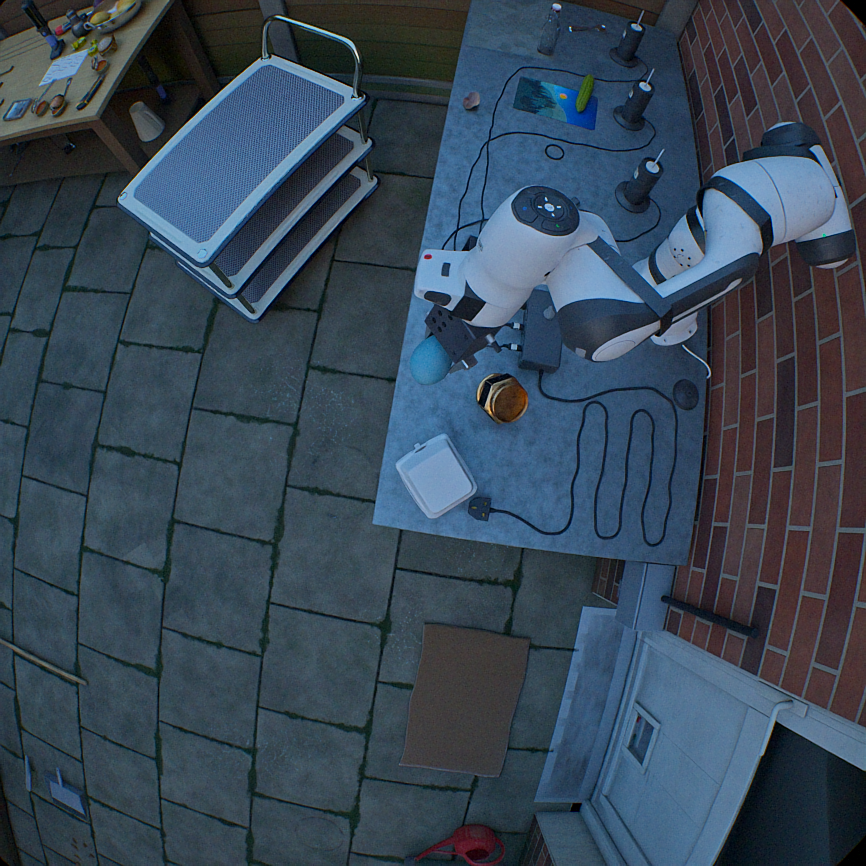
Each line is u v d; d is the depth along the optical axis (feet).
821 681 1.922
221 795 5.794
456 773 5.879
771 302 3.086
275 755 5.900
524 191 1.619
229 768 5.859
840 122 2.034
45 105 4.051
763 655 2.534
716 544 3.485
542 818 5.593
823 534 2.258
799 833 2.089
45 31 3.790
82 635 6.072
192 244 4.454
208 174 4.569
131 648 6.066
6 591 6.127
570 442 3.767
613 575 5.534
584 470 3.742
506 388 3.512
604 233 1.801
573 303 1.770
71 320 6.645
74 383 6.522
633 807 4.656
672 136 4.124
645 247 3.963
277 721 5.966
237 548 6.251
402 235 6.744
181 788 5.793
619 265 1.722
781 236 1.596
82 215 6.876
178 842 5.644
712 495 3.696
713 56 3.706
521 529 3.692
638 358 3.844
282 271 6.191
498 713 5.956
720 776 3.379
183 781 5.811
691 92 4.360
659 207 3.981
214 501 6.323
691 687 4.462
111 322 6.629
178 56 6.006
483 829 5.636
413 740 5.910
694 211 2.696
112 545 6.241
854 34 1.603
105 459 6.385
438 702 5.991
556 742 5.920
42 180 7.010
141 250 6.764
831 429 2.328
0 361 6.577
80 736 5.870
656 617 4.036
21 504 6.299
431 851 5.275
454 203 4.002
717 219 1.620
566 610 6.153
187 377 6.519
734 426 3.508
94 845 5.552
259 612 6.154
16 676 5.946
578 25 4.321
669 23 4.297
